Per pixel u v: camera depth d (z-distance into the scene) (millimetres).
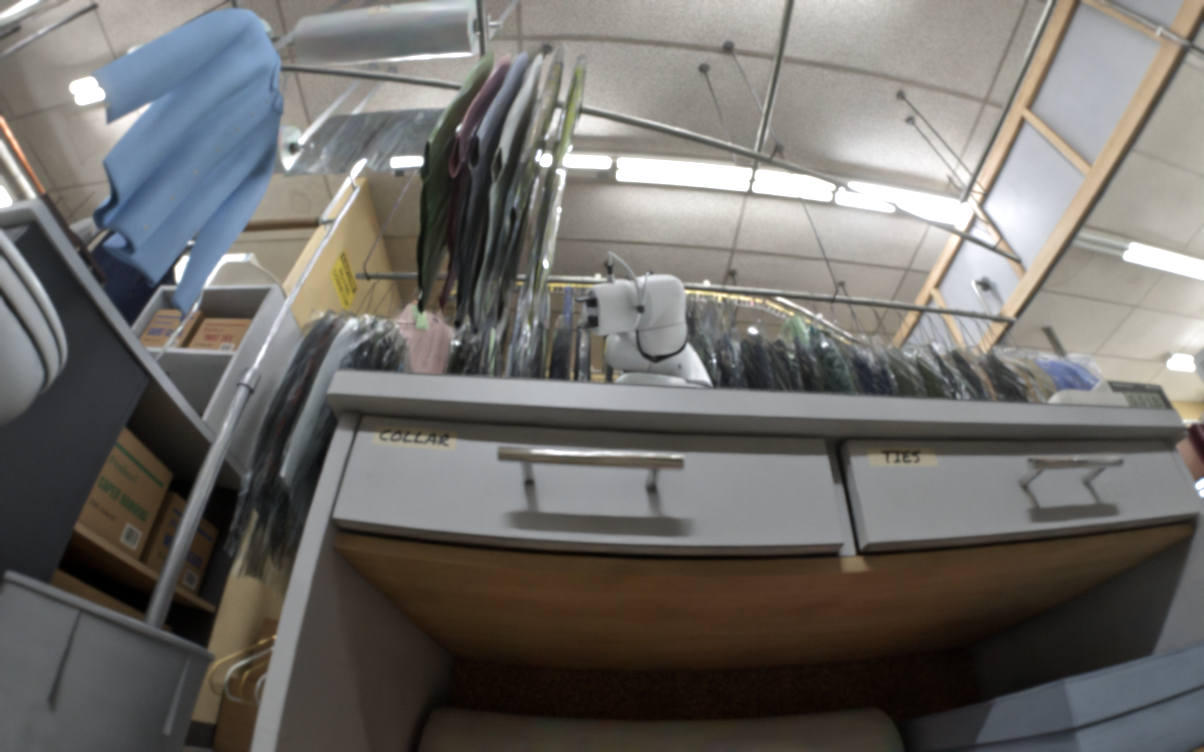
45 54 1966
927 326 3066
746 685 777
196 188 1057
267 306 1588
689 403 451
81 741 274
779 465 445
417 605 523
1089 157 1671
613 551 409
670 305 825
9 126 2263
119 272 1561
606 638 589
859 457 451
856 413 450
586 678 782
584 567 406
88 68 2095
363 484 417
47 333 408
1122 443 464
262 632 1812
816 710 746
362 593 457
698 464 443
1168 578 434
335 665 389
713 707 755
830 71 2295
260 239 3184
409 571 430
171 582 746
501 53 2319
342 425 451
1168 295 3113
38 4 1558
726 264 3312
